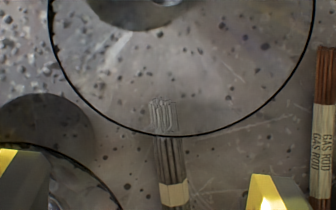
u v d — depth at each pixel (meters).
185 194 0.461
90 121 0.453
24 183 0.104
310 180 0.480
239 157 0.476
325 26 0.462
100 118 0.453
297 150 0.482
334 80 0.457
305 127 0.478
